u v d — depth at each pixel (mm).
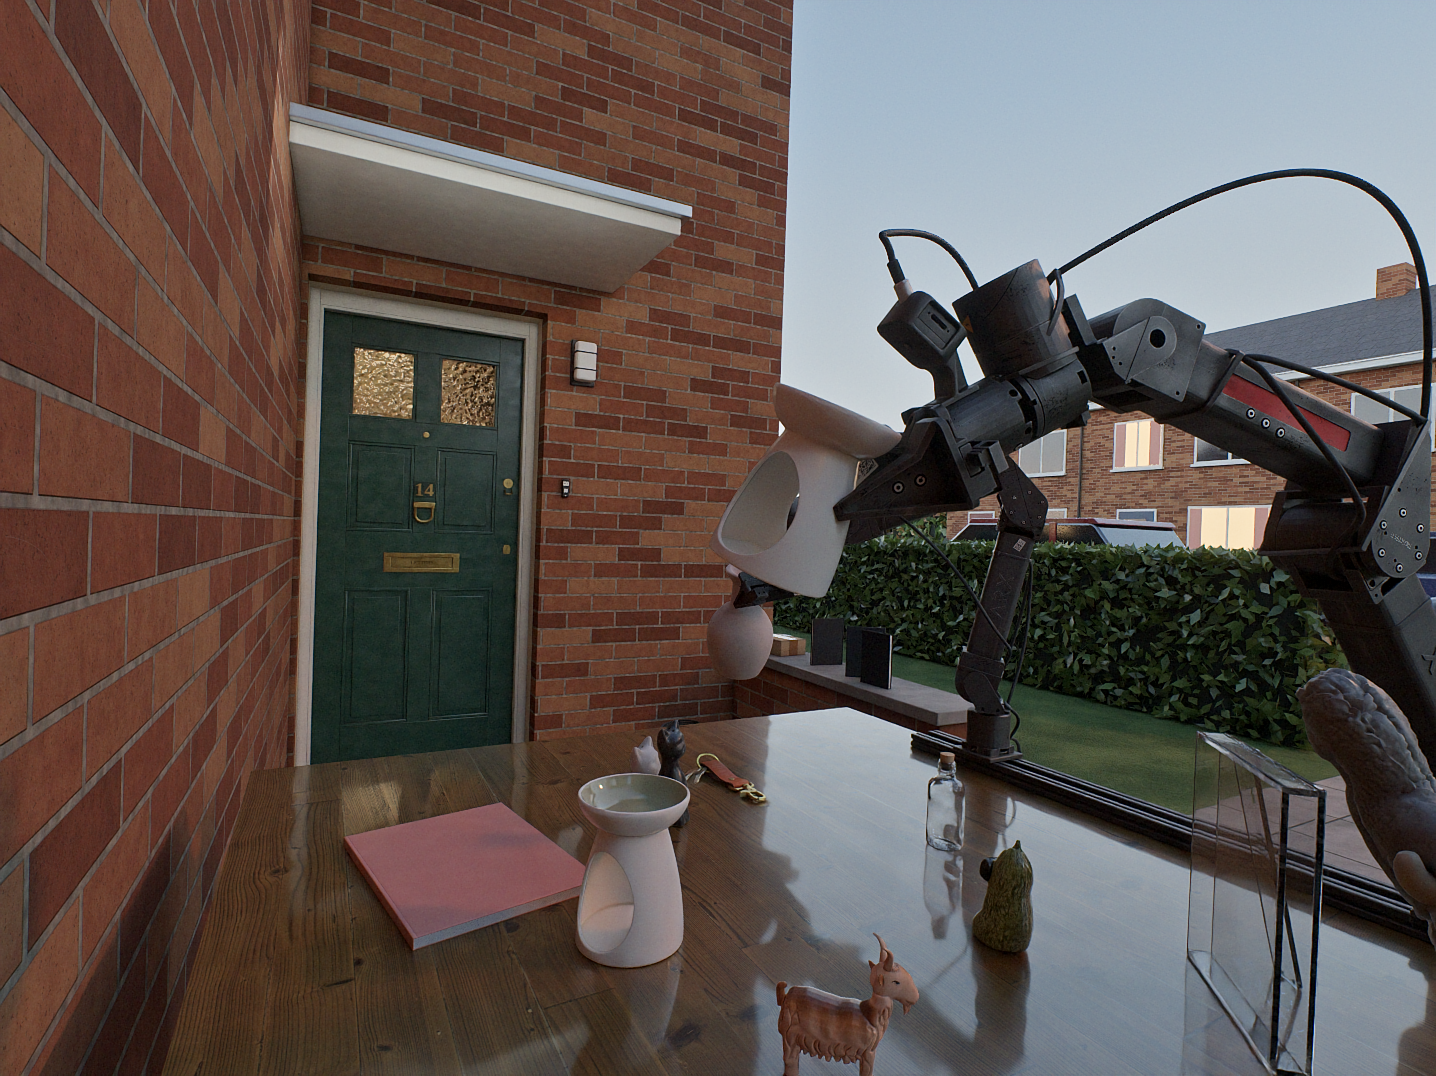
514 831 762
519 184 2331
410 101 2861
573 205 2414
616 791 619
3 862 427
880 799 921
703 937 592
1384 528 526
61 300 487
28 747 457
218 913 601
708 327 3490
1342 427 538
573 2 3152
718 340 3516
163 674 801
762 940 590
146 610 724
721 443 3536
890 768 1048
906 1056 462
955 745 1106
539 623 3143
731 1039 473
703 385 3484
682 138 3405
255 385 1499
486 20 2987
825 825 832
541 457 3165
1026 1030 491
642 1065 447
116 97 582
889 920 628
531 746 1095
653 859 563
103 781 606
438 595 3182
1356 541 539
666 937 560
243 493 1376
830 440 450
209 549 1050
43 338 461
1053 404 488
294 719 2749
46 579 478
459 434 3198
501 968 540
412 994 506
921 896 673
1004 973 555
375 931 583
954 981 543
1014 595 1032
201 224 922
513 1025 479
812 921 622
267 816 801
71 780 533
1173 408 530
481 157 2246
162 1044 839
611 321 3264
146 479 710
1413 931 623
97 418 566
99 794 596
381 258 2826
